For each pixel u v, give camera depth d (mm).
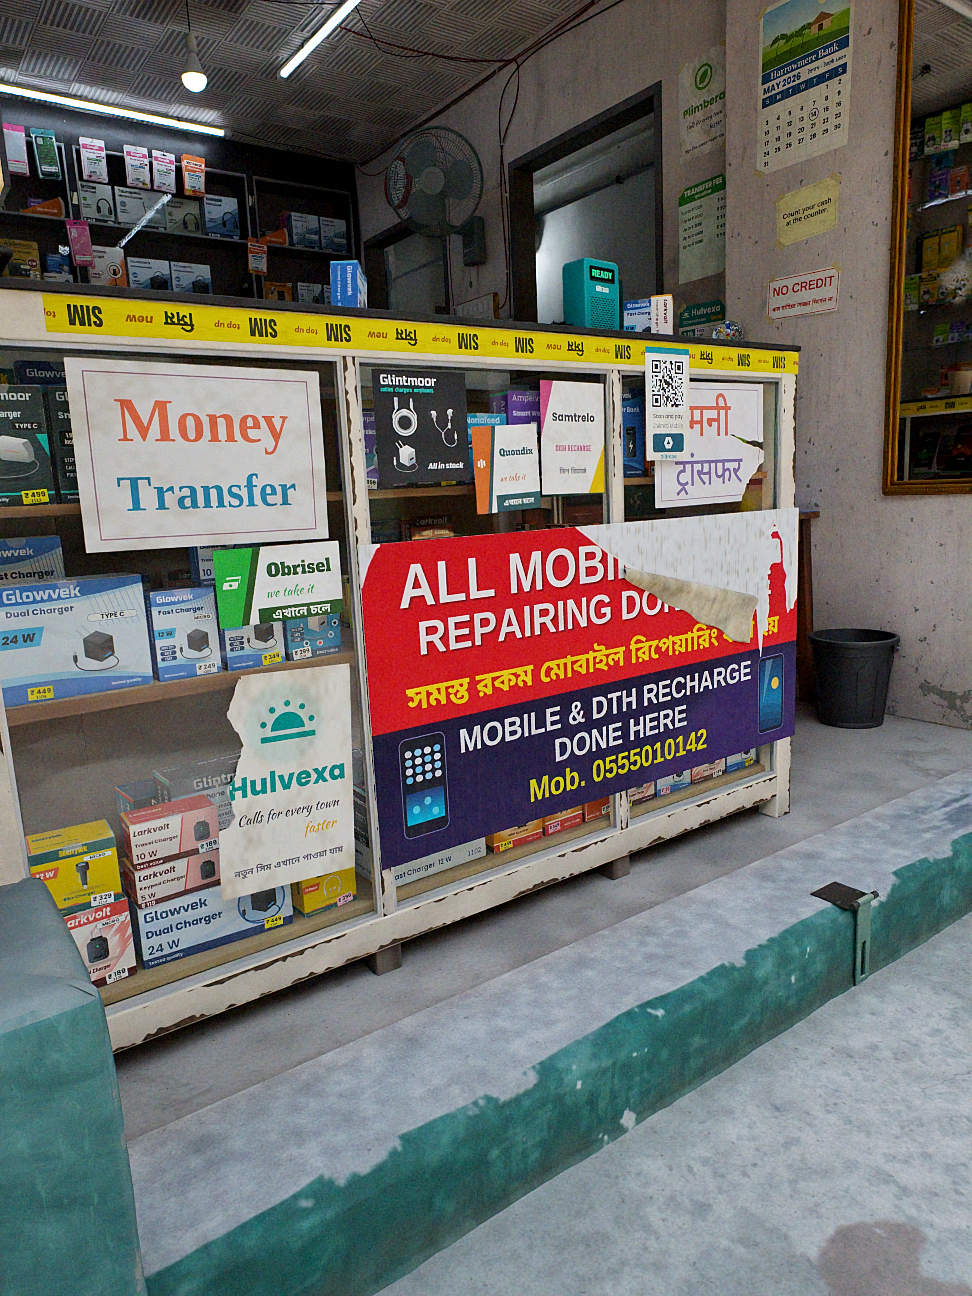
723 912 1406
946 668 2329
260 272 4384
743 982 1253
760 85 2526
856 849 1615
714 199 2826
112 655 1036
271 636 1146
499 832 1416
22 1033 578
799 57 2417
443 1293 919
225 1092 1037
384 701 1200
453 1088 1025
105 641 1030
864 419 2416
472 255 3817
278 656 1156
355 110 3979
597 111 3183
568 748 1412
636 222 4394
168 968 1116
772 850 1628
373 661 1182
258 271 4377
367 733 1200
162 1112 1008
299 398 1091
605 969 1259
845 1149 1086
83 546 1348
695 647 1563
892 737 2273
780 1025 1321
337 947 1209
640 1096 1145
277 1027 1159
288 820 1153
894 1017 1342
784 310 2567
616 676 1456
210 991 1108
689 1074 1201
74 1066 599
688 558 1524
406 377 1176
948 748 2164
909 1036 1296
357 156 4532
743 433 1590
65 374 937
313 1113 994
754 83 2542
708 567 1558
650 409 1432
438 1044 1107
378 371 1151
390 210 4403
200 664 1098
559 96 3328
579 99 3246
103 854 1061
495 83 3616
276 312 1052
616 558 1423
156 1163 931
